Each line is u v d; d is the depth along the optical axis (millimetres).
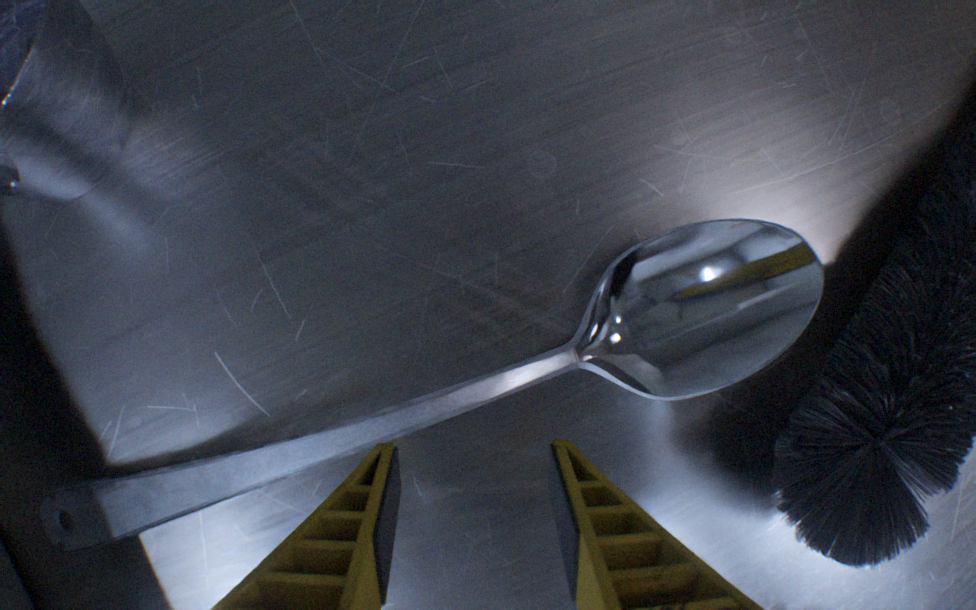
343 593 96
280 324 211
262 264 212
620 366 215
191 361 207
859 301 230
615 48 230
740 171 230
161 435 204
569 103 226
